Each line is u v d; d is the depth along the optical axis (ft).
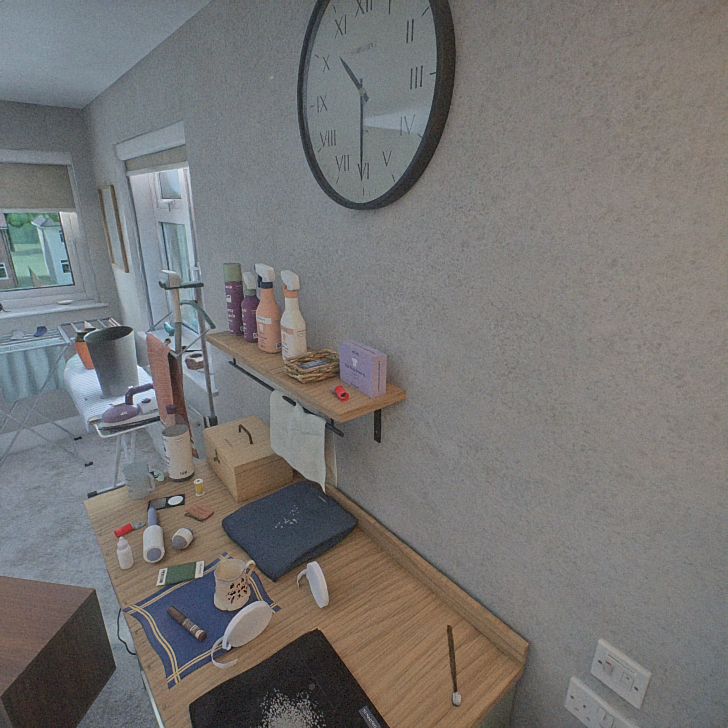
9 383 9.200
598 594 2.563
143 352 10.503
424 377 3.294
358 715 2.622
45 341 9.458
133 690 5.668
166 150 6.912
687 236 1.875
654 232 1.964
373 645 3.153
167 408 4.721
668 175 1.880
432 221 2.919
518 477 2.825
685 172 1.834
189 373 7.631
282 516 4.193
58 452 10.976
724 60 1.670
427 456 3.458
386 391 3.450
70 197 10.462
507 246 2.536
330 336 4.153
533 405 2.628
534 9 2.151
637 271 2.049
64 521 8.630
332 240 3.809
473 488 3.150
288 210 4.247
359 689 2.773
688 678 2.269
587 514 2.509
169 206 8.504
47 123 9.719
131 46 5.902
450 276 2.901
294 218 4.196
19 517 8.729
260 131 4.332
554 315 2.407
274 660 2.936
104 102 8.452
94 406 6.752
